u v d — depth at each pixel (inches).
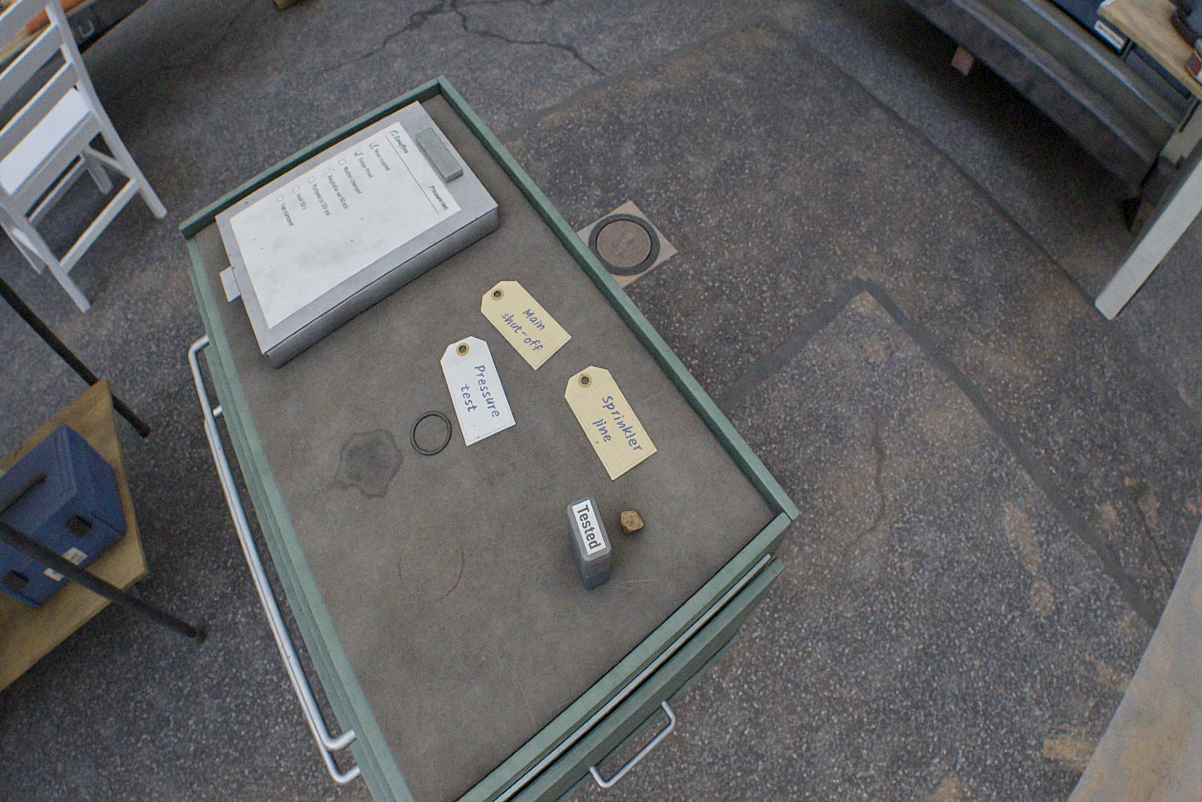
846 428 66.84
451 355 26.83
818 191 84.01
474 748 19.80
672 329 72.13
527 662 21.20
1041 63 72.92
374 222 28.61
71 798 45.32
